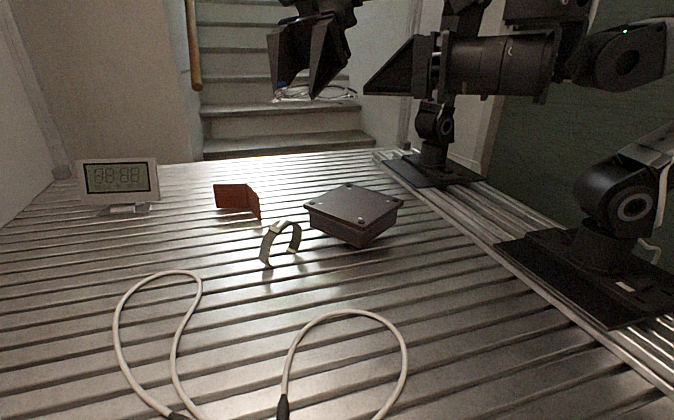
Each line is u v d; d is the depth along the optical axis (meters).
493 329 0.424
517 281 0.510
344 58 0.496
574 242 0.479
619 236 0.416
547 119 1.073
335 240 0.606
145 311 0.441
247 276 0.511
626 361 0.380
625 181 0.397
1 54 0.691
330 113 2.384
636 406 0.349
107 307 0.447
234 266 0.532
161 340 0.400
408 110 1.074
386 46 1.949
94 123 1.242
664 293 0.420
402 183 0.835
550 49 0.333
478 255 0.578
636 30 0.324
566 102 1.006
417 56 0.374
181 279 0.501
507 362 0.381
